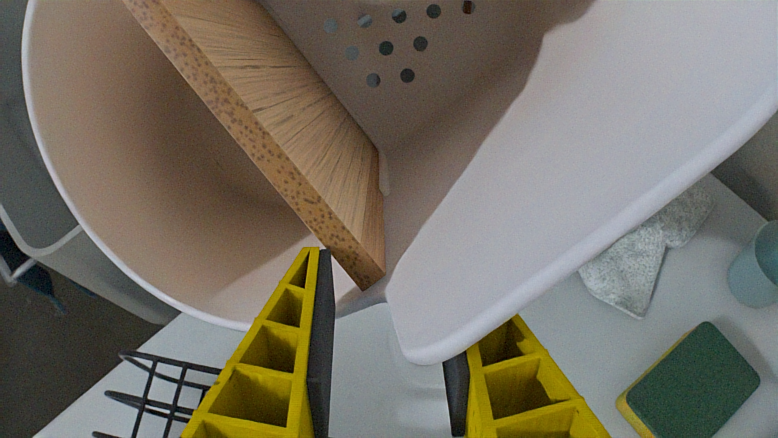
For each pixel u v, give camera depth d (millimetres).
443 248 106
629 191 76
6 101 1034
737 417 437
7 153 815
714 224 507
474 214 110
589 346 466
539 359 85
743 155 586
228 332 478
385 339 473
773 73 69
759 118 69
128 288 729
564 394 79
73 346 1408
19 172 799
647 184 74
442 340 77
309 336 90
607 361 460
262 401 87
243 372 85
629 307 468
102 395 458
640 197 72
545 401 85
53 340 1415
